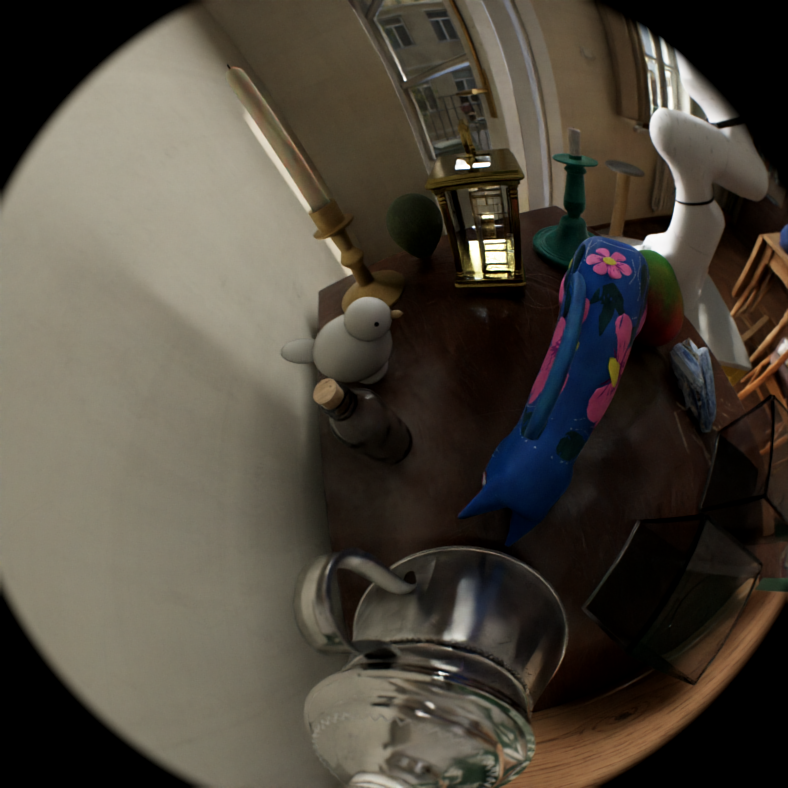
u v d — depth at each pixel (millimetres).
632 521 115
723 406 102
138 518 76
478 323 239
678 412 127
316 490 242
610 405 158
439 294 276
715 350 229
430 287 286
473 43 172
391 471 203
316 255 499
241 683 66
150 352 113
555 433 117
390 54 420
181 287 146
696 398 113
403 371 244
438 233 266
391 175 990
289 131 618
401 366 248
